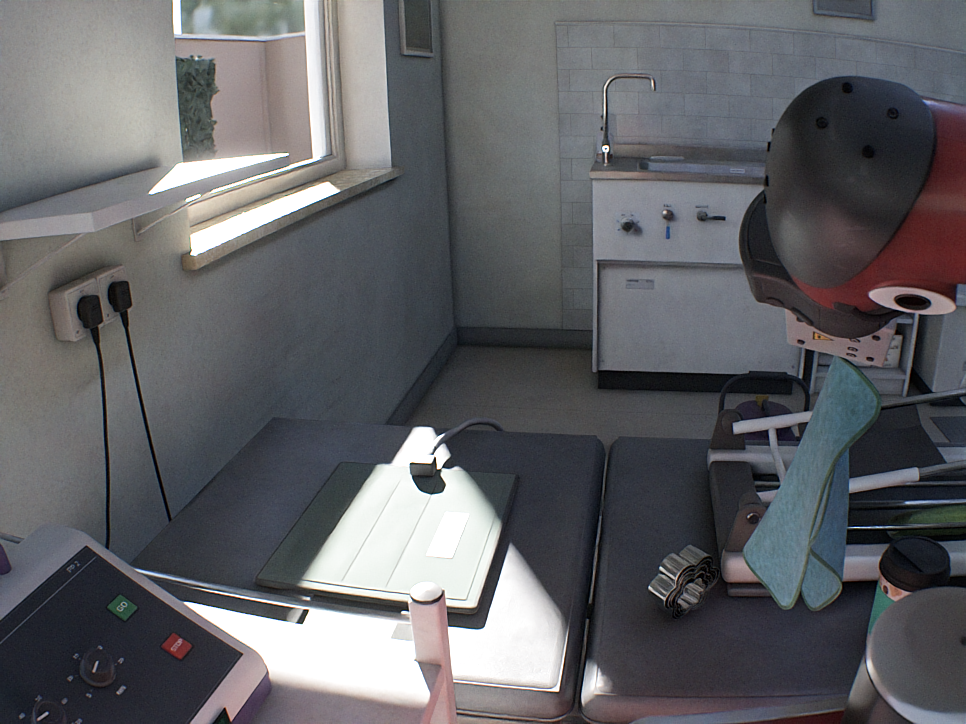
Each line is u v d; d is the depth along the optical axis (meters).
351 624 0.861
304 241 1.917
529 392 3.064
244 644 0.522
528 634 0.836
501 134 3.251
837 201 0.278
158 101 1.227
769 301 0.430
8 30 0.821
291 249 1.842
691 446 1.258
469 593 0.898
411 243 2.868
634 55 3.003
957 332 2.539
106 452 1.063
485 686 0.761
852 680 0.697
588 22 2.988
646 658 0.781
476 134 3.272
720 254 2.697
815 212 0.288
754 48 2.881
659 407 2.868
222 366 1.530
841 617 0.800
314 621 0.865
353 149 2.588
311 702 0.535
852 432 0.522
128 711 0.423
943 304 0.307
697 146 3.069
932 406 2.700
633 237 2.743
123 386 1.189
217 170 1.019
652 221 2.707
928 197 0.262
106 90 1.074
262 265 1.693
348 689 0.550
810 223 0.294
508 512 1.079
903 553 0.700
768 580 0.640
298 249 1.883
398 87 2.610
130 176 1.115
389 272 2.621
